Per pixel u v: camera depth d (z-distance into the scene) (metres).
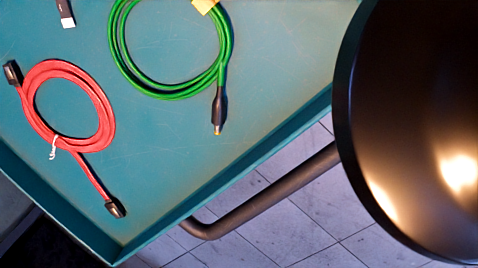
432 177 0.087
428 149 0.087
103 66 0.321
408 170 0.089
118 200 0.400
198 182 0.350
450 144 0.084
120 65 0.308
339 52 0.103
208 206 1.504
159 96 0.308
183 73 0.300
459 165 0.083
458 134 0.083
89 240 0.417
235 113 0.302
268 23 0.260
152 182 0.369
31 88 0.355
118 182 0.385
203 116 0.313
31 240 1.822
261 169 1.335
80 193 0.417
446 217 0.087
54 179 0.421
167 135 0.334
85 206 0.426
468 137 0.081
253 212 0.395
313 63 0.263
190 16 0.275
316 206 1.339
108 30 0.294
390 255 1.346
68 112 0.361
